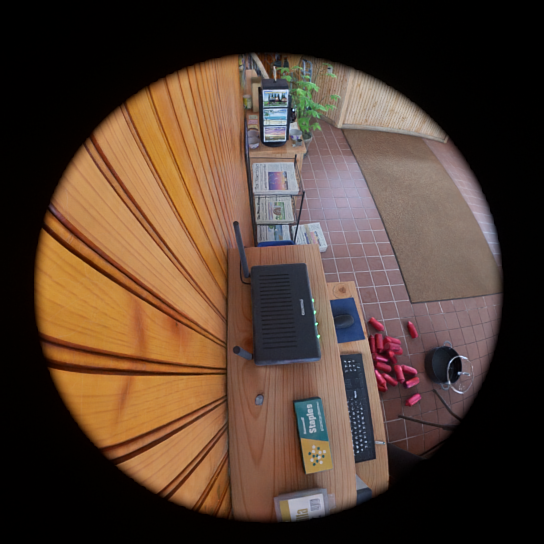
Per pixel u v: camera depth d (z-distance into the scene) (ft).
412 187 7.737
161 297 0.493
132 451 0.311
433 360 5.130
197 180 0.848
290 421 1.074
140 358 0.388
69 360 0.219
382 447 2.451
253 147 4.550
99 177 0.280
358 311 3.215
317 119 9.729
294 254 1.488
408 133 9.443
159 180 0.494
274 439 1.038
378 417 2.610
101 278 0.291
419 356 5.201
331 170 8.047
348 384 2.733
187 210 0.702
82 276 0.253
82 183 0.245
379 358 4.970
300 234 6.421
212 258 1.036
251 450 1.015
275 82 3.549
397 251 6.482
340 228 6.862
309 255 1.485
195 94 0.776
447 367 5.037
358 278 6.126
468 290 5.929
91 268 0.271
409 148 8.903
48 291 0.194
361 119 8.998
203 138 0.943
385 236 6.748
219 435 0.907
